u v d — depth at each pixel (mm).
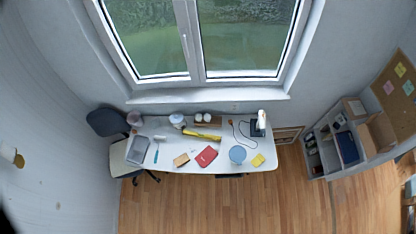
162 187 1410
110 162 1122
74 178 724
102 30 557
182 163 869
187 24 602
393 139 470
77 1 365
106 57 696
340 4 381
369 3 310
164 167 877
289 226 1047
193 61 792
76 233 439
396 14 254
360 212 862
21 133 285
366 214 795
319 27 503
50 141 563
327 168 1082
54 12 308
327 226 921
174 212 1233
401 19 251
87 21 482
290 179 1393
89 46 550
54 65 589
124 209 1189
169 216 1200
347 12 400
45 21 313
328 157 1139
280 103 1024
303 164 1480
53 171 517
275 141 1585
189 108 1072
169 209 1252
